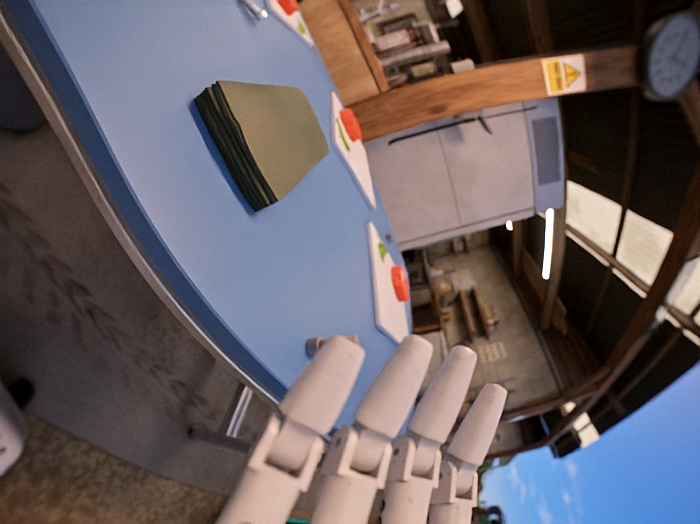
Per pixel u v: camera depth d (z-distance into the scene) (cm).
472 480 5.7
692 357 100.5
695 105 45.6
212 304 12.9
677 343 115.3
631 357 158.2
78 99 6.0
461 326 406.1
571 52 54.9
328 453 5.6
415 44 100.2
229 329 13.8
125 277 62.4
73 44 5.1
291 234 23.7
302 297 22.8
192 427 68.0
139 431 49.7
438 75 74.7
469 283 475.2
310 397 5.0
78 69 5.6
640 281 148.3
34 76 5.8
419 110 78.0
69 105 6.2
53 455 26.5
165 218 10.8
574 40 126.1
